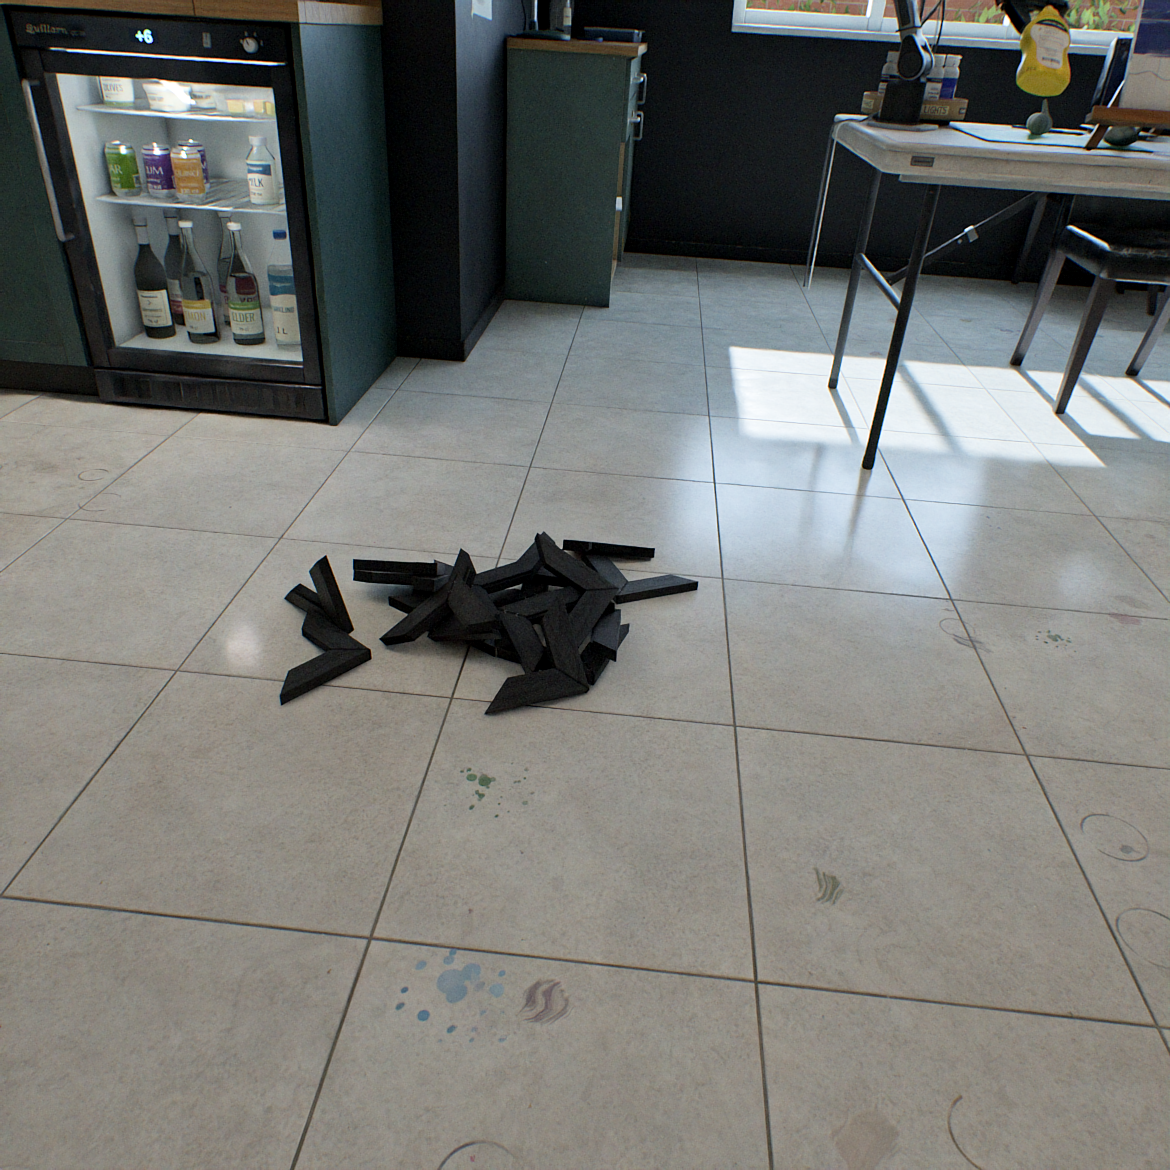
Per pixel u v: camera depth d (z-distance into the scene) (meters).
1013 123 3.915
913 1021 0.990
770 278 4.018
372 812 1.207
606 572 1.732
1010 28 3.856
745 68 3.897
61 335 2.264
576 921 1.077
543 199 3.268
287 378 2.277
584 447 2.292
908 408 2.669
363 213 2.371
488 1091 0.900
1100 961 1.069
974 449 2.423
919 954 1.064
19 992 0.963
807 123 3.984
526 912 1.084
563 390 2.641
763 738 1.377
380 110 2.433
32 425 2.223
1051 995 1.027
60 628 1.519
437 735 1.344
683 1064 0.935
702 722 1.403
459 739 1.338
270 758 1.283
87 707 1.354
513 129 3.158
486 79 2.802
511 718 1.385
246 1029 0.941
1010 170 1.841
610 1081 0.916
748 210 4.189
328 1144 0.850
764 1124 0.888
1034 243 4.154
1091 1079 0.945
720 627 1.628
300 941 1.034
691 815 1.233
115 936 1.026
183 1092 0.884
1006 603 1.754
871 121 2.299
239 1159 0.835
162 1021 0.944
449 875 1.125
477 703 1.411
